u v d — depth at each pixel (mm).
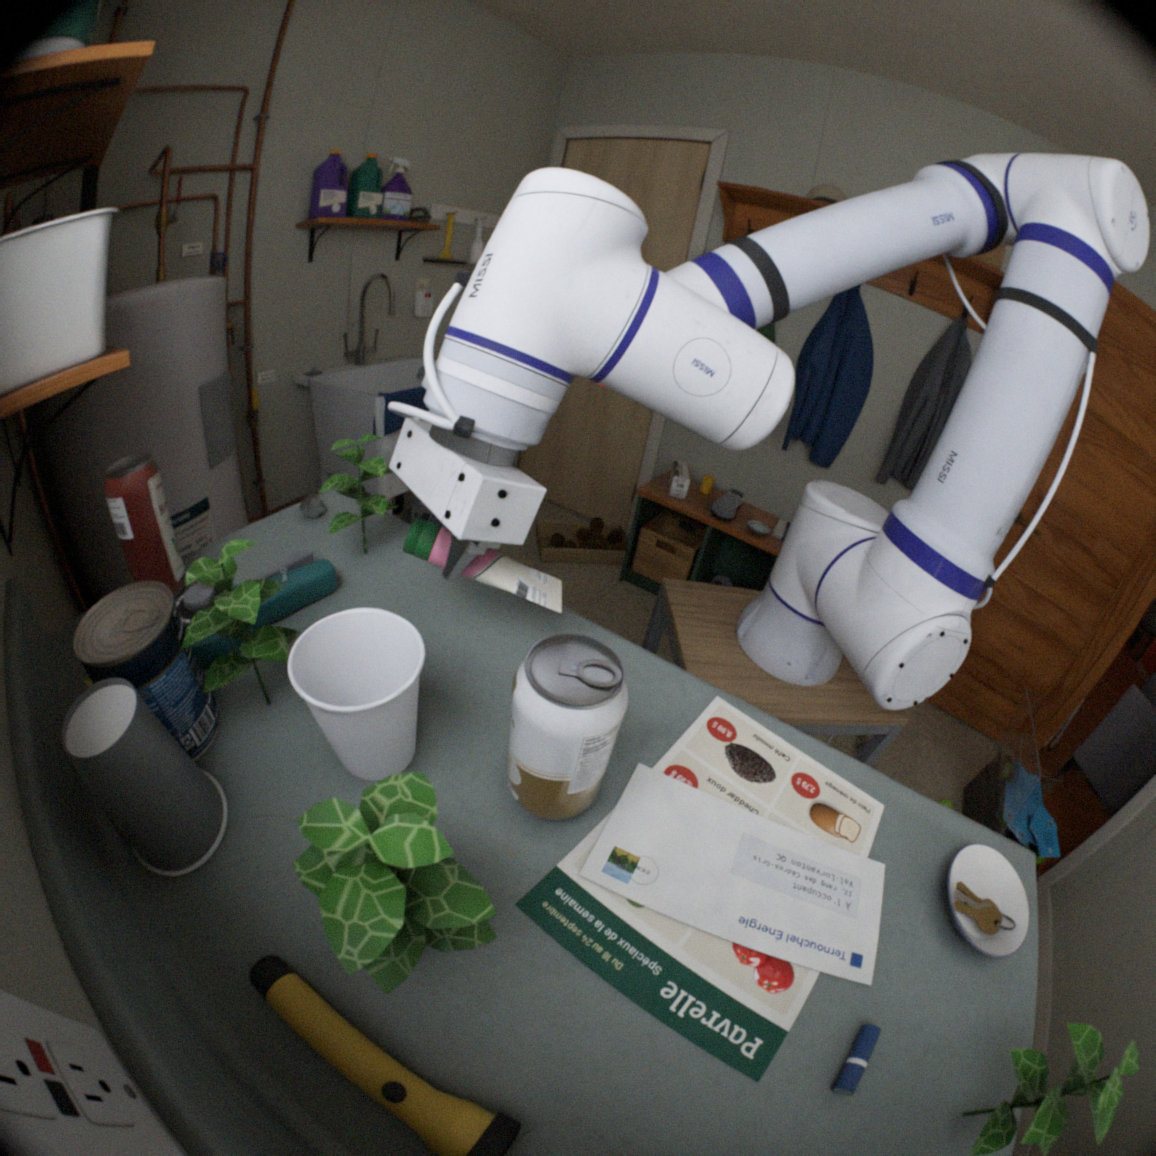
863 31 592
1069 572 1278
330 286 1307
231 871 221
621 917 261
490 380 280
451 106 1151
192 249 795
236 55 439
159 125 439
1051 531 1276
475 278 264
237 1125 82
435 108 1111
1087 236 190
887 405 1592
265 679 349
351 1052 147
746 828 323
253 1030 151
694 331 285
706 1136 150
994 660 1620
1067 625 1344
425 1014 192
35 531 452
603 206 232
